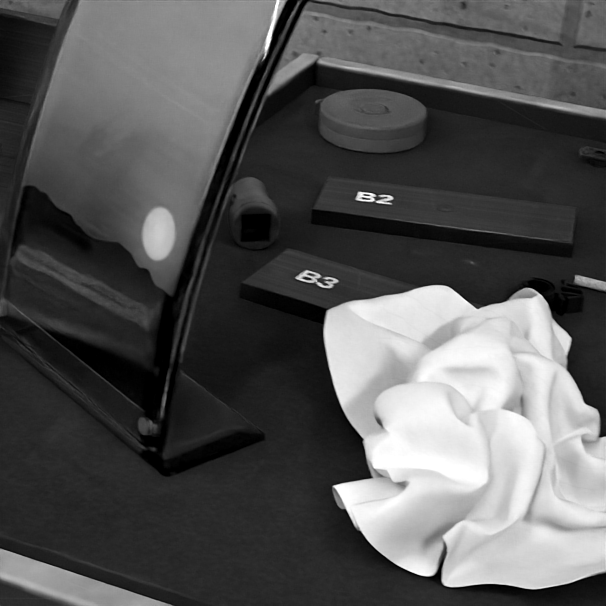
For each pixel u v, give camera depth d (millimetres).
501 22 928
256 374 617
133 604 501
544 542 527
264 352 632
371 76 885
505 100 858
